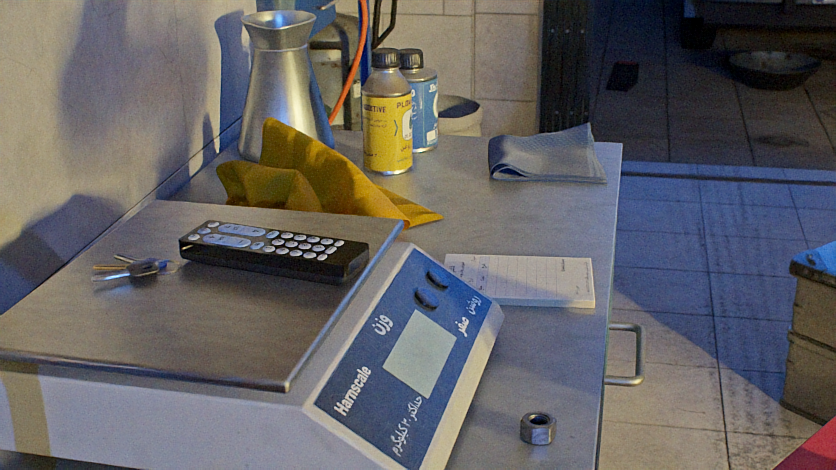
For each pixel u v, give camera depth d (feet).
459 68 12.298
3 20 3.181
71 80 3.586
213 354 2.498
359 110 11.620
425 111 4.787
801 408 8.117
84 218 3.727
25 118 3.329
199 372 2.429
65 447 2.609
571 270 3.621
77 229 3.684
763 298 9.935
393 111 4.479
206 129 4.750
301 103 4.712
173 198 4.364
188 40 4.500
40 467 2.668
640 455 7.679
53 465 2.675
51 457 2.707
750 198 12.261
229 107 5.002
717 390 8.472
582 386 2.989
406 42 12.304
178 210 3.332
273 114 4.693
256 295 2.780
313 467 2.457
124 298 2.773
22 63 3.294
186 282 2.856
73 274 2.911
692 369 8.775
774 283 10.223
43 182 3.453
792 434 7.896
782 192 12.422
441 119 11.426
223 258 2.914
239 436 2.475
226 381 2.413
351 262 2.813
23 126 3.321
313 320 2.648
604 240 3.918
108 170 3.878
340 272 2.791
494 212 4.182
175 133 4.426
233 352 2.506
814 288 7.781
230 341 2.555
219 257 2.918
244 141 4.789
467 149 4.887
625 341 9.222
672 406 8.267
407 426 2.555
